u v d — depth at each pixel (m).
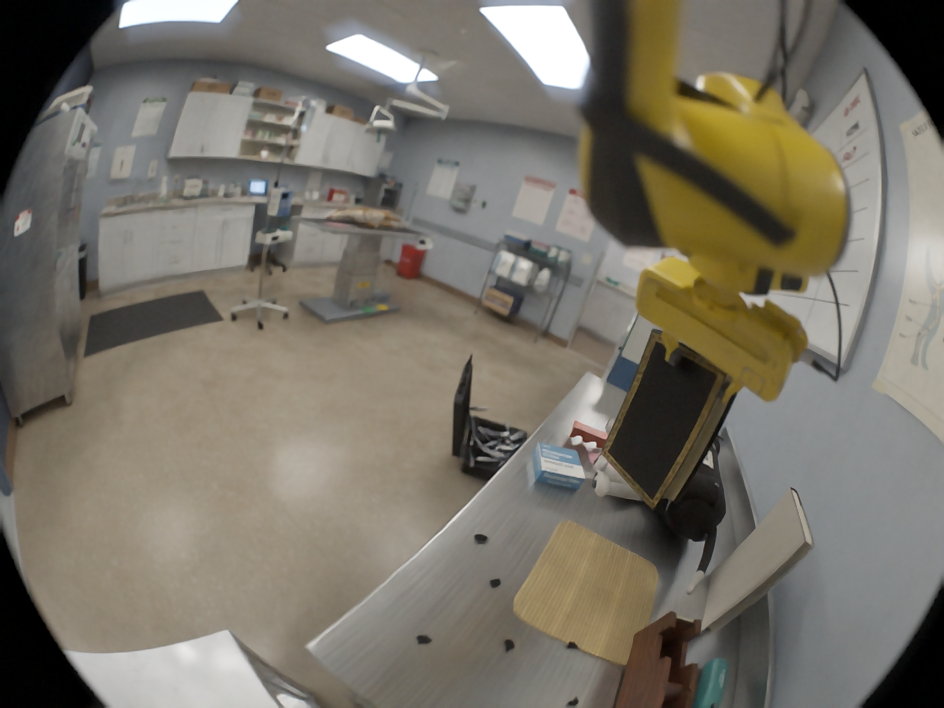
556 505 0.509
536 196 3.946
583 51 1.432
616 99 0.095
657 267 0.305
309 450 1.475
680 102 0.108
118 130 0.940
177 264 2.297
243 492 1.090
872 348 0.278
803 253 0.104
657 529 0.503
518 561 0.390
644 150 0.109
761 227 0.107
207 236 2.504
